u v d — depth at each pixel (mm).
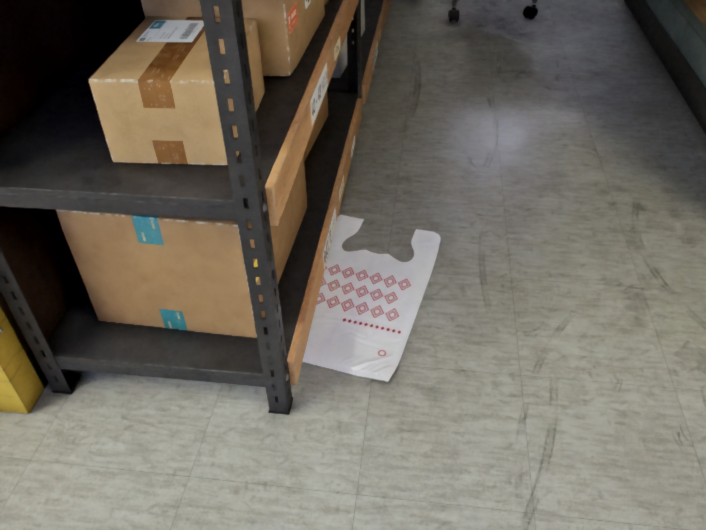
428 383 1286
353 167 1924
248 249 966
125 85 907
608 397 1252
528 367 1314
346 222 1706
